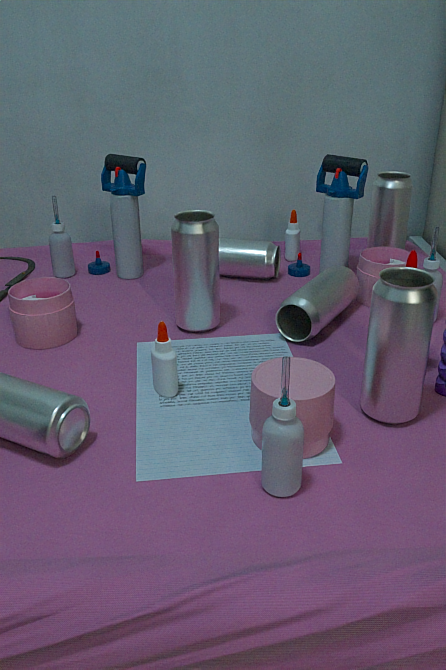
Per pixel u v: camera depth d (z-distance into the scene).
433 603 0.475
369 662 0.479
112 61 1.152
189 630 0.474
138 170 1.000
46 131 1.205
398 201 1.034
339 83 1.186
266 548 0.527
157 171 1.248
